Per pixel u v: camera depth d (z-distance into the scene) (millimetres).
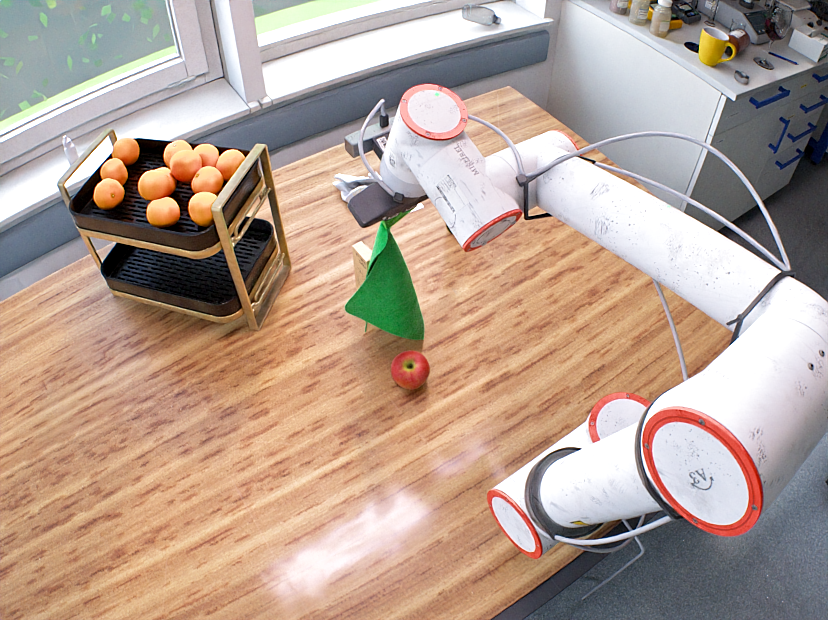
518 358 1132
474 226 640
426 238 1325
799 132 2096
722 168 1824
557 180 647
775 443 344
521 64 1969
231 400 1068
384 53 1691
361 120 1801
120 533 896
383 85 1719
